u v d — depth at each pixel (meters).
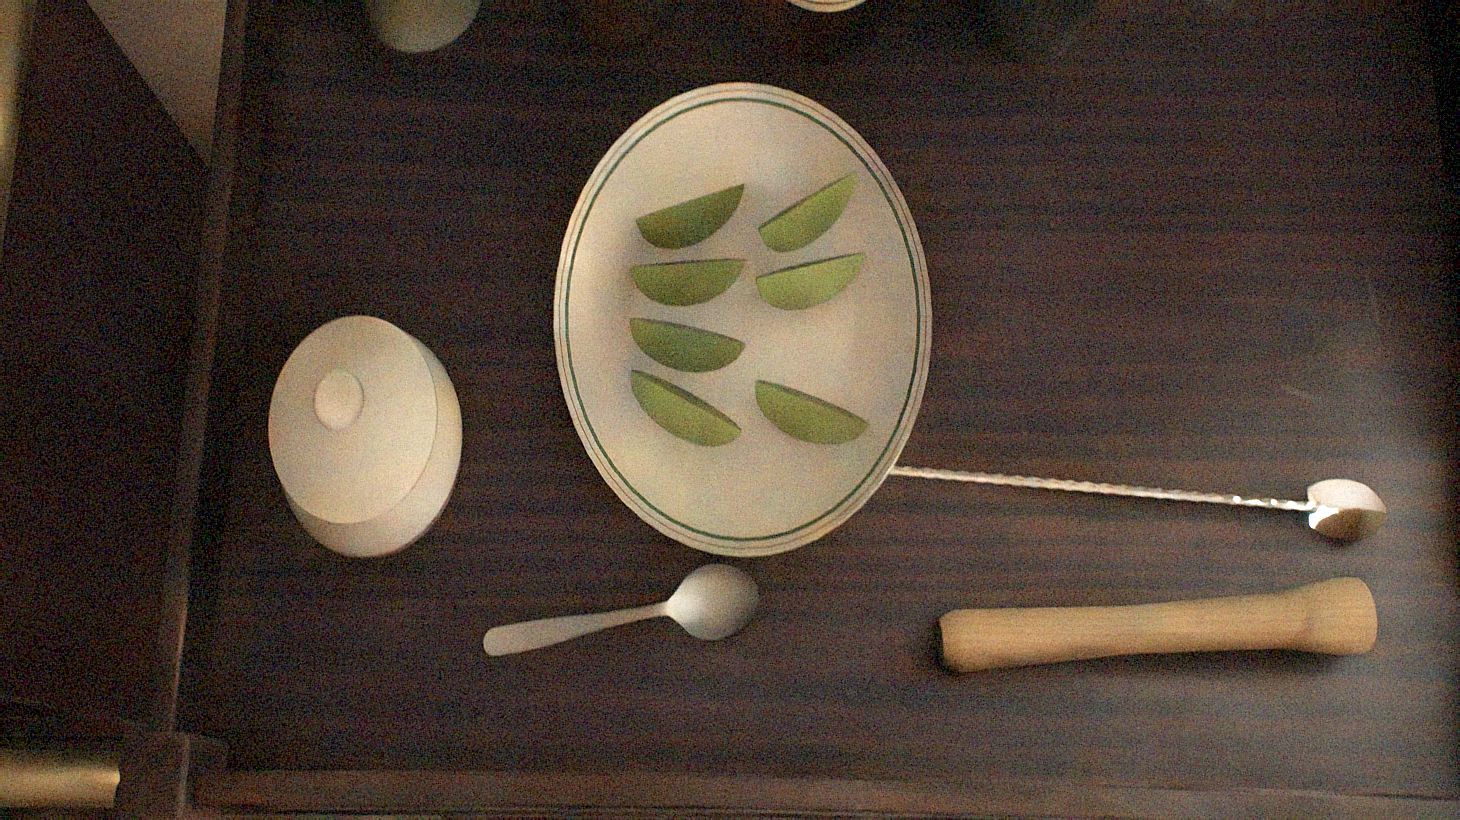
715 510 0.585
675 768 0.571
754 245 0.624
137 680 1.030
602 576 0.590
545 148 0.639
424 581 0.588
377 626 0.583
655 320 0.601
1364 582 0.598
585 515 0.597
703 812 0.567
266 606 0.584
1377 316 0.629
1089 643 0.568
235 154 0.598
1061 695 0.583
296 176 0.632
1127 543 0.600
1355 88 0.657
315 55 0.648
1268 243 0.636
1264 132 0.650
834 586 0.592
